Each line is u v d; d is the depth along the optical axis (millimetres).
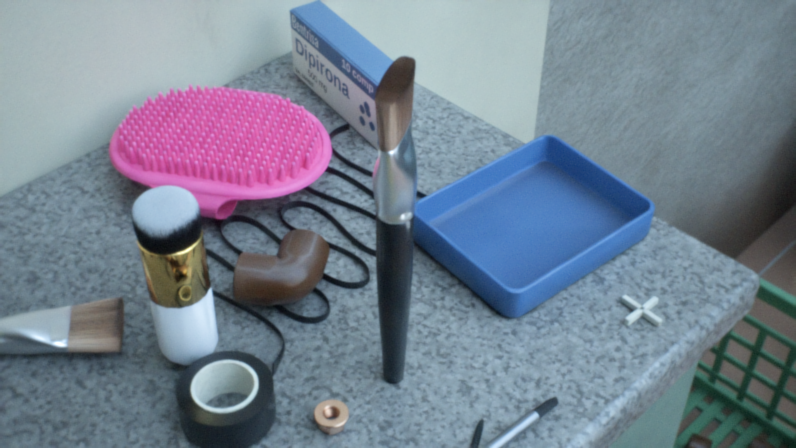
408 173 425
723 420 1497
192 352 506
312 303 554
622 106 1170
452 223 596
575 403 507
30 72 597
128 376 516
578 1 993
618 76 1128
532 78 1000
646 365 525
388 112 394
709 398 1535
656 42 1154
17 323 517
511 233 591
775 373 1571
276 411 501
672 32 1171
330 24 666
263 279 530
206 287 489
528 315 549
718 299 560
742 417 1500
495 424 497
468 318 547
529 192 617
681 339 539
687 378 637
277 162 589
